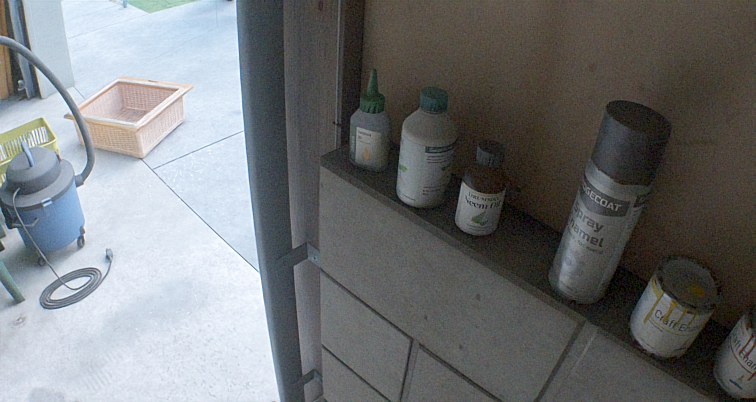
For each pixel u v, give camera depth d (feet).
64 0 16.170
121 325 4.967
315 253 2.995
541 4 1.566
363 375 2.786
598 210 1.404
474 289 1.856
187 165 7.516
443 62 1.964
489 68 1.824
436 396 2.340
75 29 13.089
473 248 1.813
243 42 2.139
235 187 7.130
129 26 13.069
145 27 12.942
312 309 3.358
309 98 2.455
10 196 4.986
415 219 1.952
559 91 1.655
